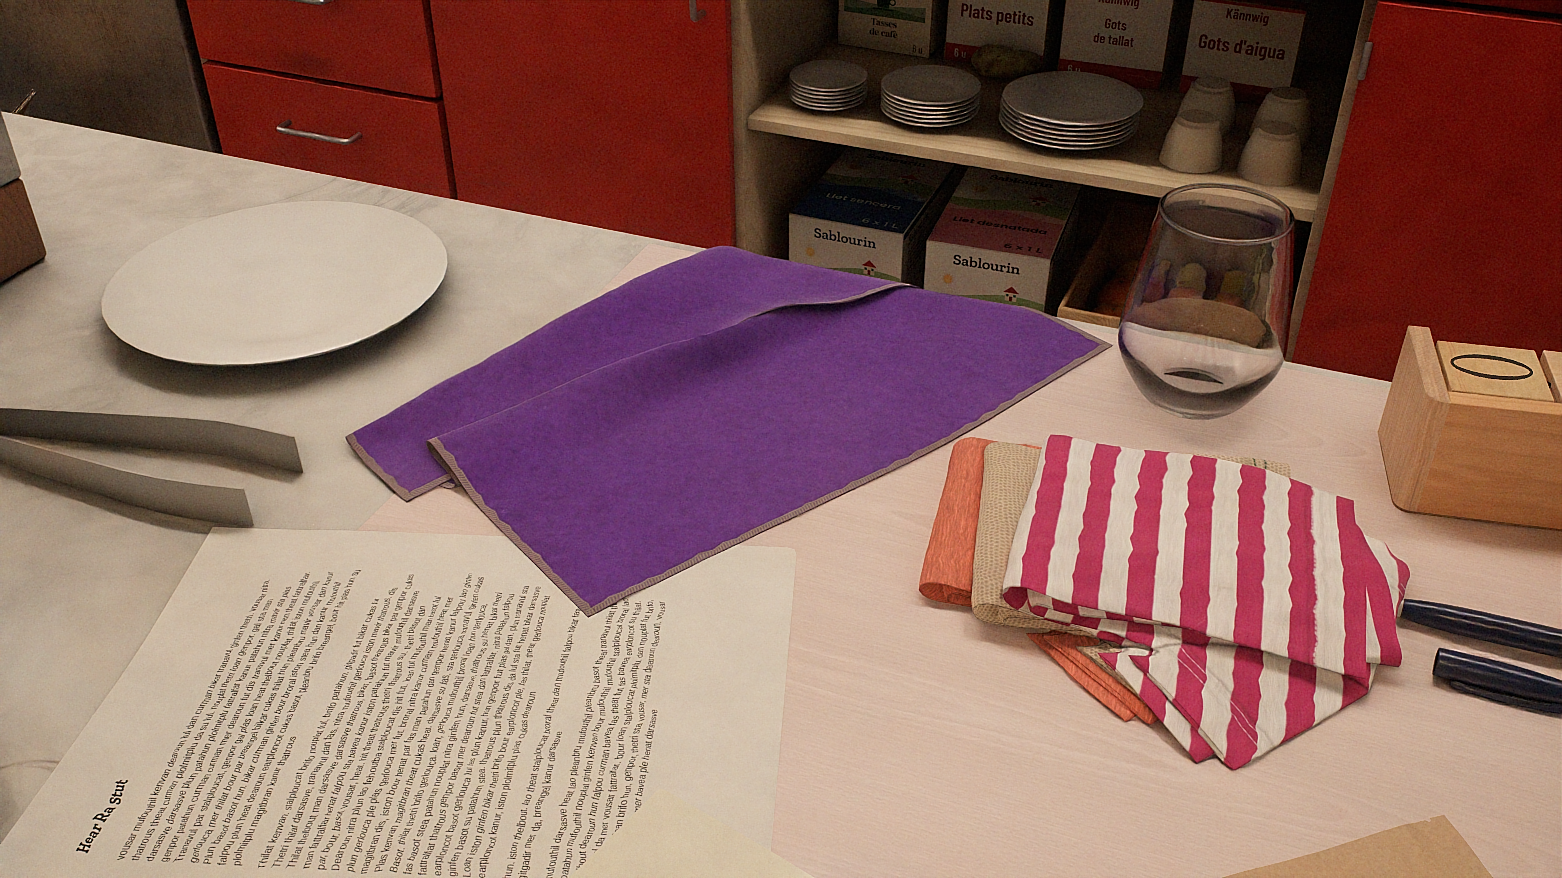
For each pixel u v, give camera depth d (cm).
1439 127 174.8
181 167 102.5
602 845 54.2
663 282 86.2
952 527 67.5
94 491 72.0
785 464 73.5
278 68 238.6
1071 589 62.3
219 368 81.3
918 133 209.5
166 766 57.4
